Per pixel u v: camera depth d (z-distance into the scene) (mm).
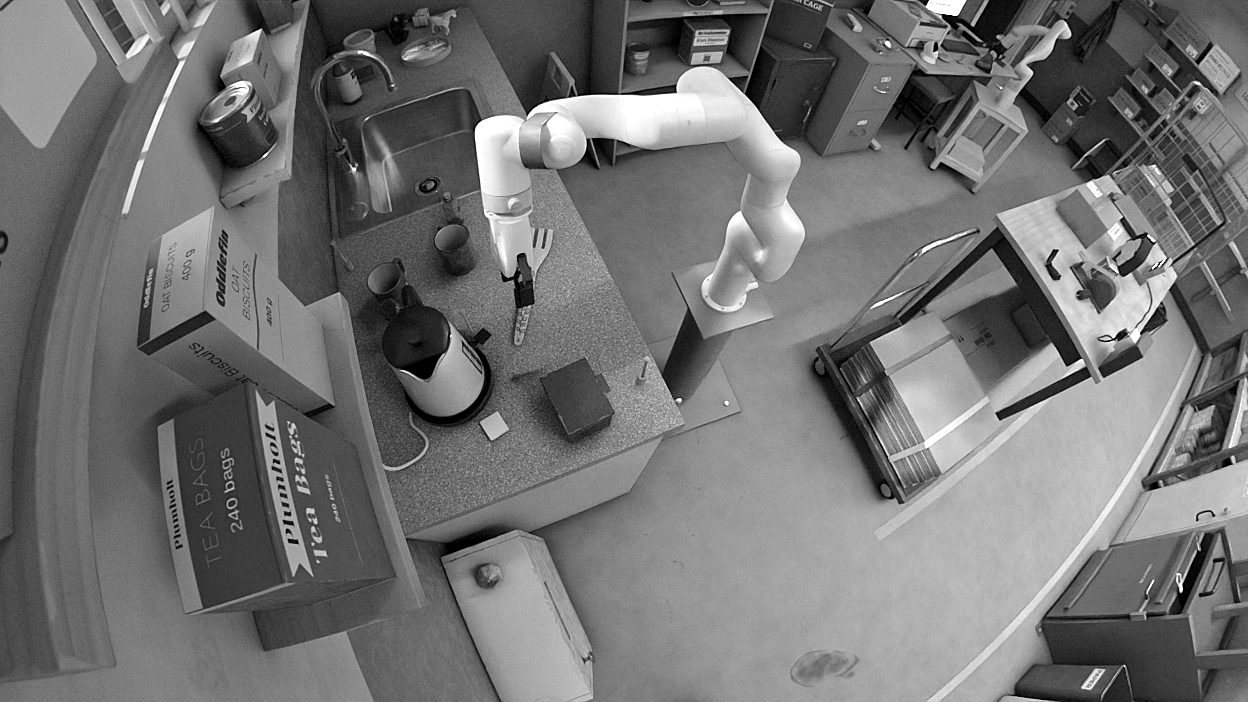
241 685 257
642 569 1638
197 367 264
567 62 2036
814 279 2205
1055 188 2913
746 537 1708
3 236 68
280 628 322
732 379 1962
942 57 2064
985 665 1496
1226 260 1991
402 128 1323
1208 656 650
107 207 120
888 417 1634
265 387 329
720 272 1153
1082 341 1181
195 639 235
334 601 341
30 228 83
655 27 2017
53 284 89
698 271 1308
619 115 666
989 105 2090
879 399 1654
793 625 1578
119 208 128
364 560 312
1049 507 1810
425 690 592
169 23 424
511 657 930
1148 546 1324
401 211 1079
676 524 1713
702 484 1780
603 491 1399
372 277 910
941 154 2544
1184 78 1696
